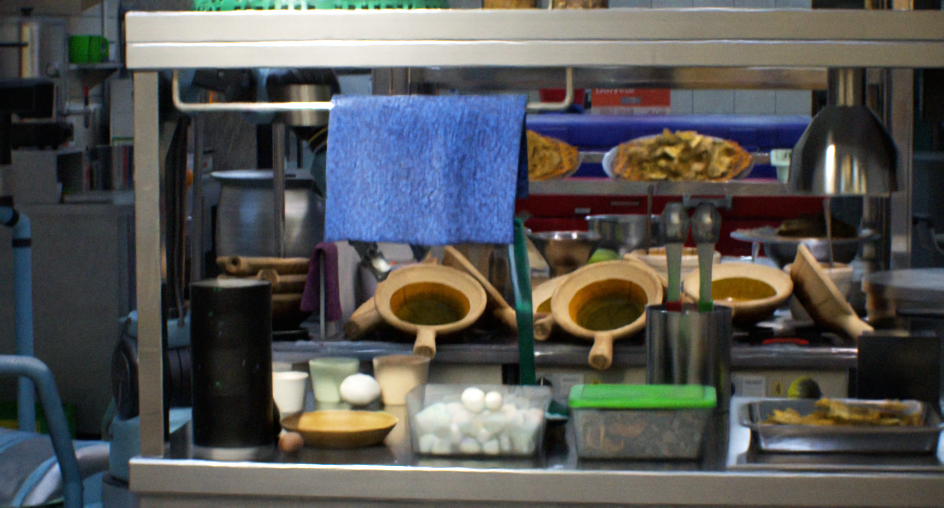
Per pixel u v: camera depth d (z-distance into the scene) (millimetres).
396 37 2498
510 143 2497
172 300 3419
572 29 2470
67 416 6740
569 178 6994
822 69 5219
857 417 2592
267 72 2926
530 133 5241
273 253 5474
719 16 2447
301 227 5473
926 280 4482
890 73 5198
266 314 2631
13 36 6852
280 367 3014
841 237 5153
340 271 4661
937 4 15900
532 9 2475
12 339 6908
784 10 2437
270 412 2651
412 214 2521
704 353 2880
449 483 2535
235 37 2522
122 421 3418
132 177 7232
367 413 2772
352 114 2517
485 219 2514
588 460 2574
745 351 4347
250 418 2623
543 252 4799
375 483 2547
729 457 2552
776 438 2568
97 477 3551
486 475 2529
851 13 2427
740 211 6405
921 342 2823
